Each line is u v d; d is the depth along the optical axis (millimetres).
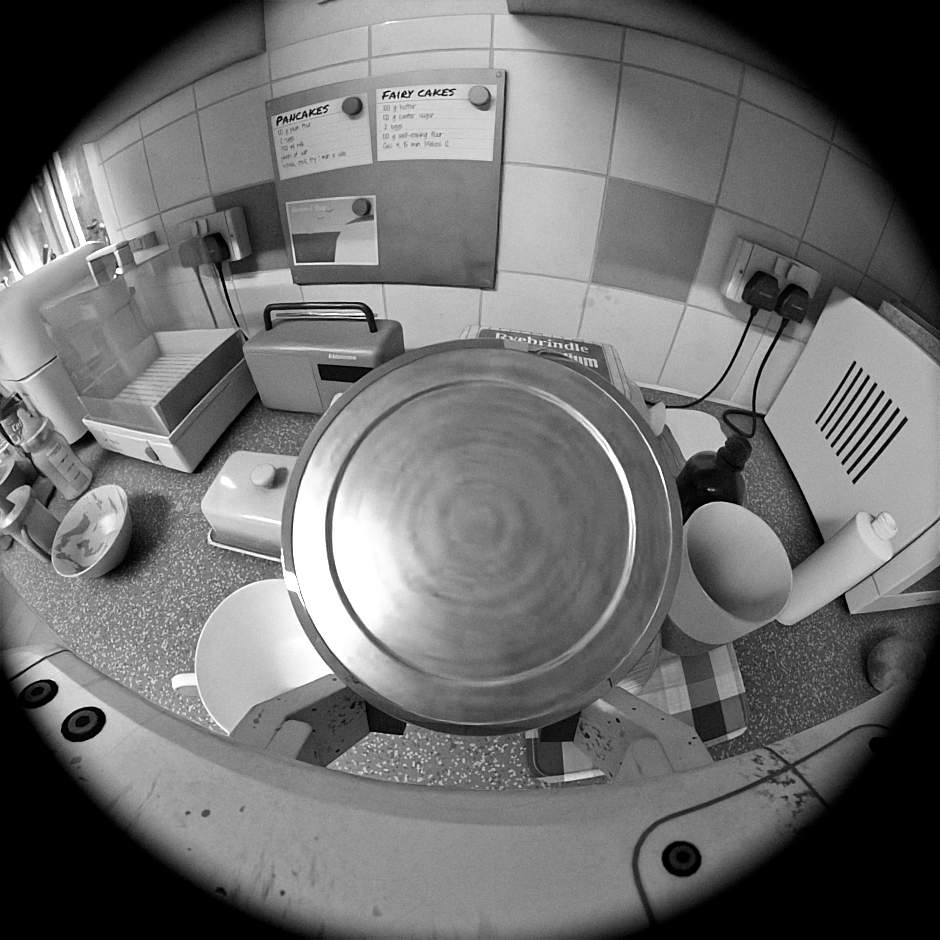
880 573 212
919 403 181
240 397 458
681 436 403
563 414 69
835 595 205
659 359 507
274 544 303
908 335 205
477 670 55
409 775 197
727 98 221
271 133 331
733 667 239
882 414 235
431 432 70
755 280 338
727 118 239
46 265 277
